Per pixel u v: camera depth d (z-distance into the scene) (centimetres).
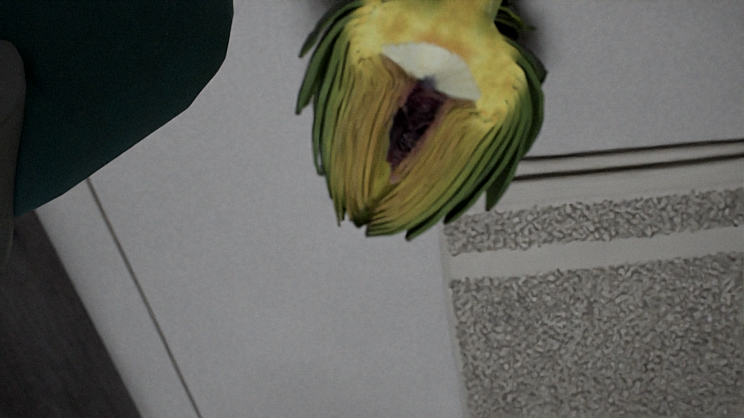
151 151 73.4
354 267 78.9
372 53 63.6
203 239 77.5
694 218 75.1
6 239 9.7
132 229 77.1
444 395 86.2
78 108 9.5
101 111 9.7
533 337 81.1
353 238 77.4
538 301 79.0
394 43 63.7
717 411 85.6
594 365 82.6
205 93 70.8
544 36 68.7
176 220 76.6
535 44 69.0
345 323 81.9
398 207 66.2
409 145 65.5
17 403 206.7
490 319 80.0
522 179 74.0
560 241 75.9
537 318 80.0
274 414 87.4
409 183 65.9
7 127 8.9
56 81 9.4
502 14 64.4
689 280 78.2
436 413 87.4
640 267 77.5
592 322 80.2
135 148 73.3
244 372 84.9
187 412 87.5
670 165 73.4
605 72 70.2
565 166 73.4
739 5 67.7
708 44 69.1
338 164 64.9
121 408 207.7
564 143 73.2
